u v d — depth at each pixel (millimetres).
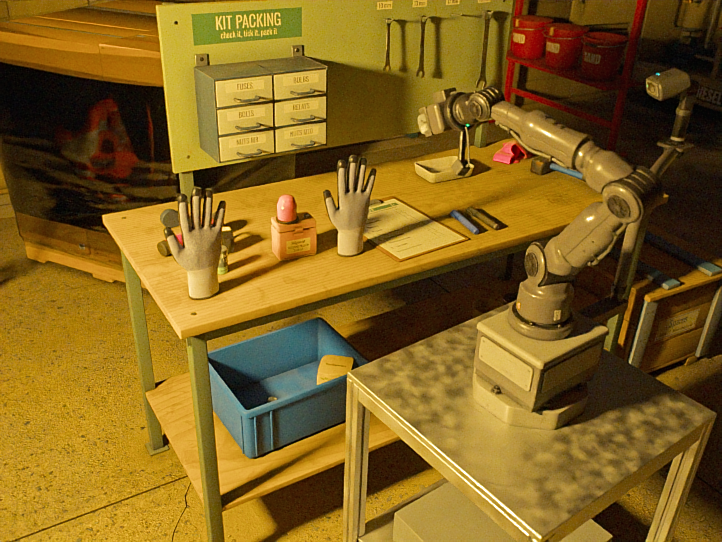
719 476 2216
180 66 1760
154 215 1881
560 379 1374
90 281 3141
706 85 5379
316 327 2195
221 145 1761
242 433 1848
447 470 1347
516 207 2000
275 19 1834
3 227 3580
